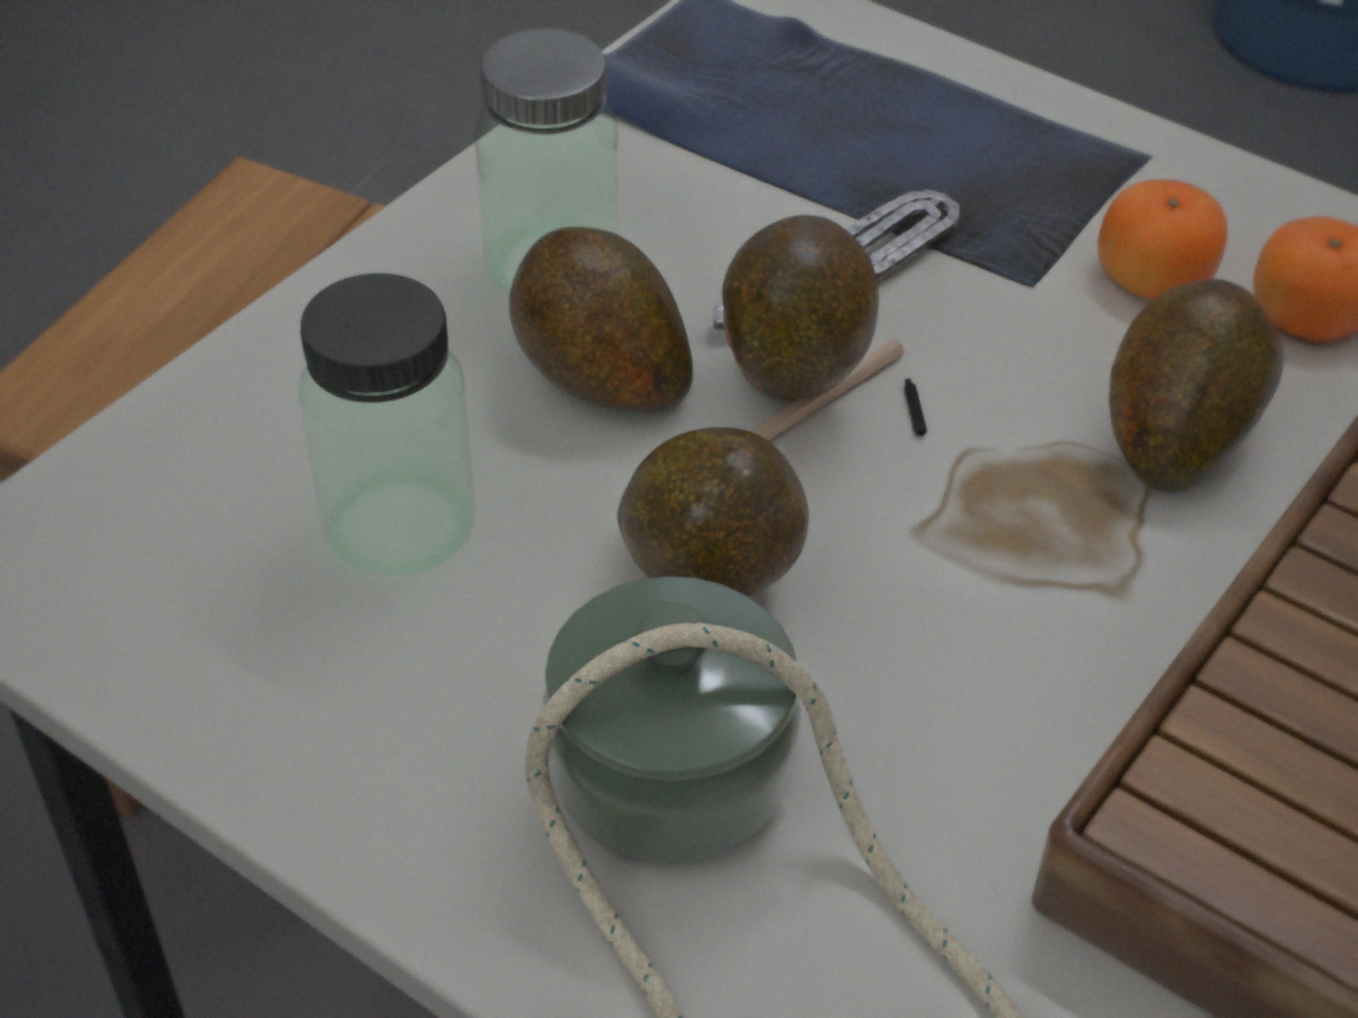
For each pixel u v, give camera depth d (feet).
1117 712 2.668
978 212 3.397
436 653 2.726
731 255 3.322
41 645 2.728
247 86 7.836
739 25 3.783
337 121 7.683
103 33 8.081
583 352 2.920
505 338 3.173
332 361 2.553
